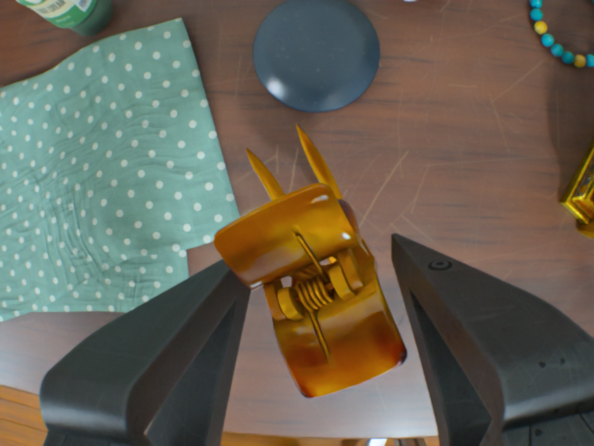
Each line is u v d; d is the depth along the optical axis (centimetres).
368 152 22.2
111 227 22.5
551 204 21.9
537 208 21.9
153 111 22.4
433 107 21.8
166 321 8.5
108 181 22.8
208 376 10.3
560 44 21.0
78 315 23.9
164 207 22.8
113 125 22.6
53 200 23.2
